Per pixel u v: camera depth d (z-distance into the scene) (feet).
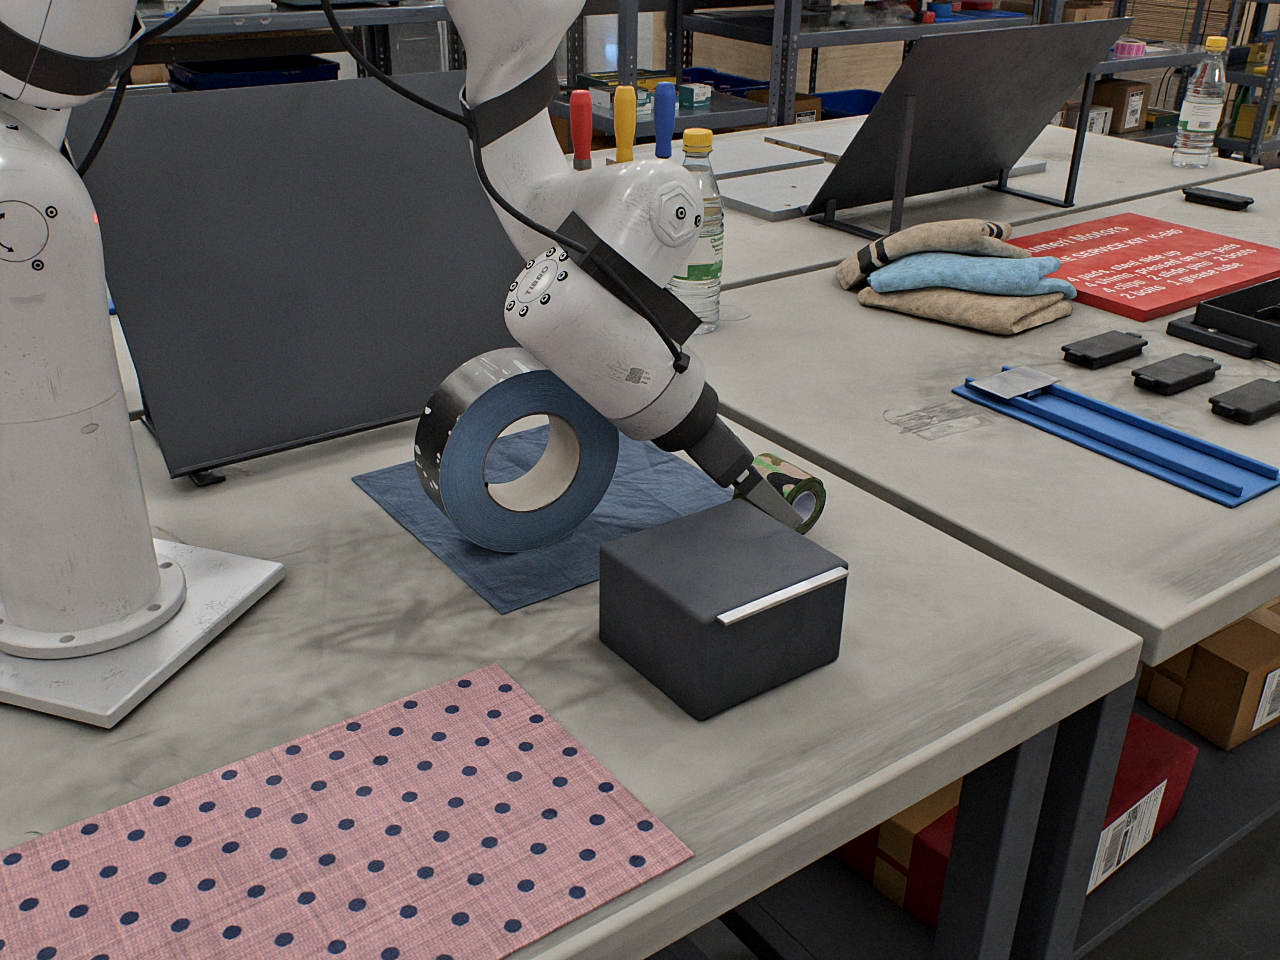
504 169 2.691
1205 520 3.205
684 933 2.063
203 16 11.933
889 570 2.948
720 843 2.112
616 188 2.508
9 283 2.167
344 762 2.277
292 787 2.213
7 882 1.999
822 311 4.678
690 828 2.144
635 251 2.502
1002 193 6.455
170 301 3.329
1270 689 5.700
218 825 2.123
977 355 4.277
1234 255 5.283
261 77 15.895
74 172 2.234
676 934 2.050
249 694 2.468
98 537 2.458
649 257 2.523
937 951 3.271
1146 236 5.541
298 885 2.002
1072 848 3.230
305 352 3.489
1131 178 6.821
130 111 3.381
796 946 4.645
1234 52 19.190
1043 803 3.262
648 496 3.267
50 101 2.154
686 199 2.540
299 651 2.605
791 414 3.785
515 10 2.324
